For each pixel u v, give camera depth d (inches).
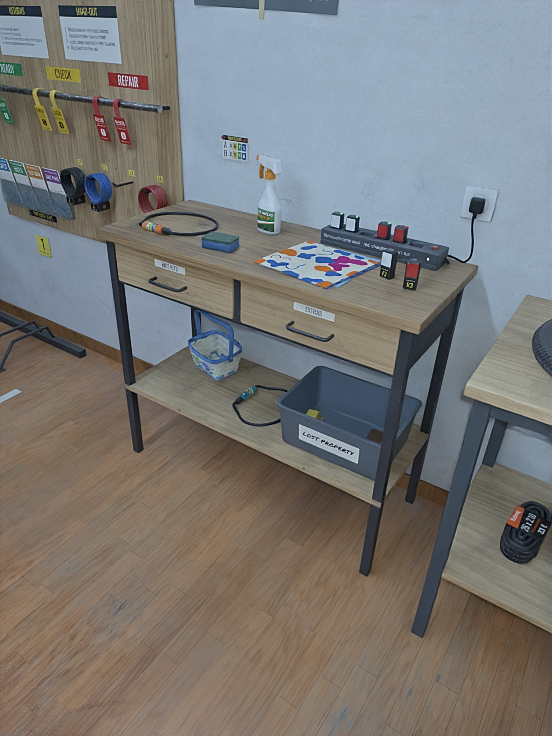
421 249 58.53
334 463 65.36
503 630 61.57
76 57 80.15
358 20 57.09
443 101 55.81
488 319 62.76
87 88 81.53
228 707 53.72
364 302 50.93
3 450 84.72
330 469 64.73
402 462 66.18
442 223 61.09
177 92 73.16
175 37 69.98
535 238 56.39
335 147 64.36
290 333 57.72
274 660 57.85
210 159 75.19
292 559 68.95
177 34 69.84
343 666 57.53
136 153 81.52
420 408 73.10
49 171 91.70
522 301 57.12
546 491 64.92
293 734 51.84
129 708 53.36
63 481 79.41
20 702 53.53
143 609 62.43
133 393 79.55
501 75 52.05
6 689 54.53
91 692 54.53
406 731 52.36
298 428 65.76
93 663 57.00
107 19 74.17
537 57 49.90
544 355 44.77
